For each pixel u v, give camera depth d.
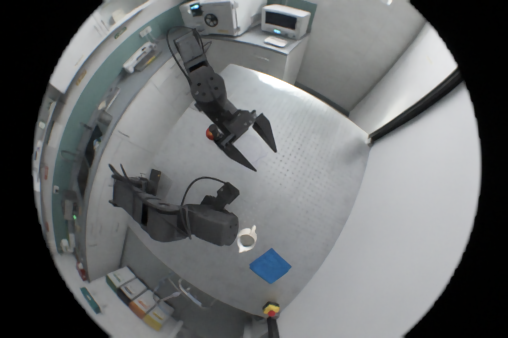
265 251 0.593
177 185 0.655
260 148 0.693
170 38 0.947
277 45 0.819
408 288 0.090
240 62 1.141
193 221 0.231
